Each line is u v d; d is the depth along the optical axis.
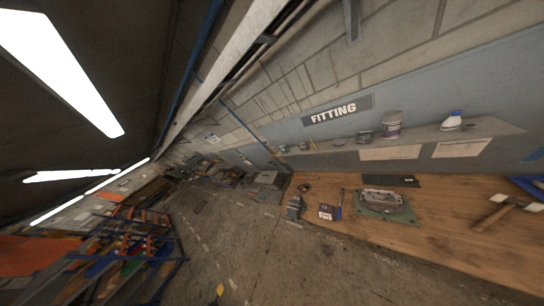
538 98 0.396
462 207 0.628
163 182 5.511
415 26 0.371
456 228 0.585
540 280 0.413
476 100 0.450
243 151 1.609
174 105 1.150
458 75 0.414
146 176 6.716
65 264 1.345
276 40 0.446
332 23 0.422
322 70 0.549
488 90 0.419
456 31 0.354
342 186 1.064
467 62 0.385
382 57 0.450
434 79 0.441
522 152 0.538
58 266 1.314
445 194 0.699
